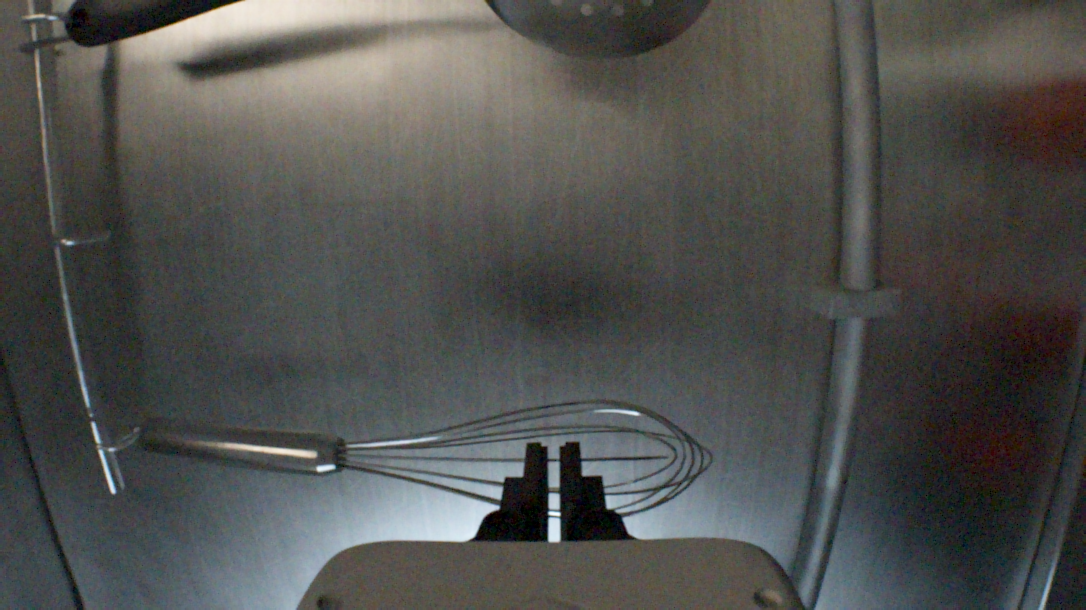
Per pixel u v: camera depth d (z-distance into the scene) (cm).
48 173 23.1
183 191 27.1
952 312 26.3
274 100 26.0
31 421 31.0
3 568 29.3
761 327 27.0
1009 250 25.4
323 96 25.8
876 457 28.2
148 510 31.6
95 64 25.8
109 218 27.6
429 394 28.6
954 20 23.2
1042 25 22.8
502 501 16.1
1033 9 22.7
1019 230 25.1
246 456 22.6
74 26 19.4
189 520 31.5
